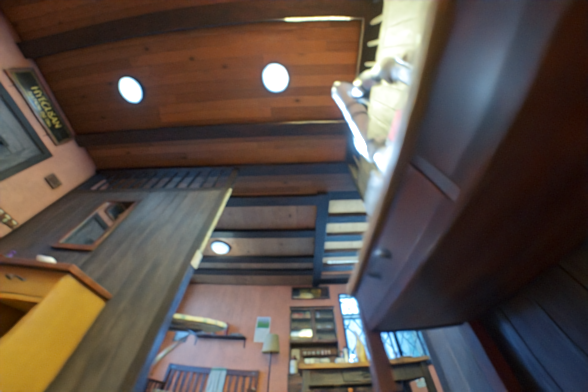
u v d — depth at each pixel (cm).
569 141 17.6
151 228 154.7
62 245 134.2
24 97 158.9
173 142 225.6
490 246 29.1
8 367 57.5
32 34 152.1
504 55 15.6
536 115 16.2
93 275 116.0
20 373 60.0
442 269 33.0
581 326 30.7
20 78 154.3
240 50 170.4
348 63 176.1
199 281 434.7
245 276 414.0
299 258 355.9
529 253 31.1
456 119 22.6
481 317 52.6
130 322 93.1
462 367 60.0
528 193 22.2
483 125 18.9
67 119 205.3
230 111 204.1
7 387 57.1
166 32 160.1
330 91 191.5
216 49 169.6
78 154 220.1
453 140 23.3
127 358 79.0
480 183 21.2
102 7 145.1
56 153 193.8
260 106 201.0
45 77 176.2
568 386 32.0
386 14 114.3
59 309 76.1
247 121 210.6
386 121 126.1
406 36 95.3
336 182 259.2
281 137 221.7
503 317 47.5
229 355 320.2
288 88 190.3
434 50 24.6
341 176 253.3
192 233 149.5
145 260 127.7
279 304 398.2
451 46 22.2
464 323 55.2
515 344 43.0
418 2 81.8
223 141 224.9
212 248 347.3
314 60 175.2
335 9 146.4
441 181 26.3
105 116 205.0
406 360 150.2
